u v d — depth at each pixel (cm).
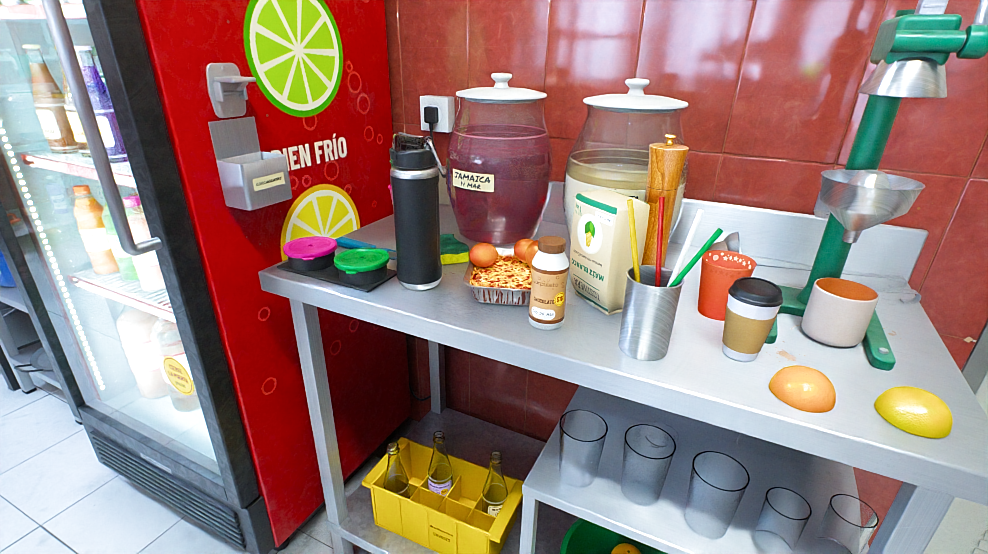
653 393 65.5
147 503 148.4
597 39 107.3
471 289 82.8
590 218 76.6
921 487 58.1
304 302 91.2
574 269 83.4
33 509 145.9
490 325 77.3
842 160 95.9
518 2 111.7
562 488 87.4
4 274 167.9
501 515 111.7
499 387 158.5
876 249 94.8
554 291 73.4
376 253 93.0
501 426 164.7
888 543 62.5
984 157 86.6
